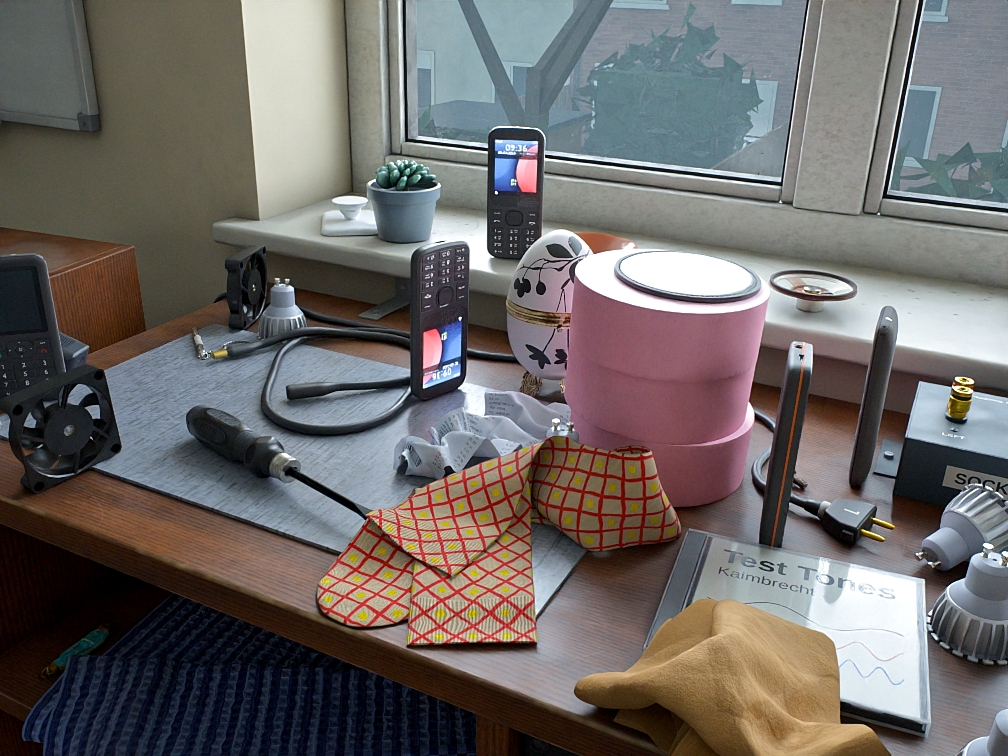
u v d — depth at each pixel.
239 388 0.802
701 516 0.636
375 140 1.192
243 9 0.999
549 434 0.630
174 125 1.099
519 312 0.762
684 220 1.042
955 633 0.516
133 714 0.731
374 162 1.204
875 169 0.948
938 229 0.927
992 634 0.502
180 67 1.064
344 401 0.783
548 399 0.801
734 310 0.589
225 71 1.037
